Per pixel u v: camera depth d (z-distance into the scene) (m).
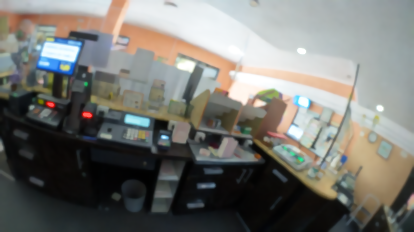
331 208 0.779
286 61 3.407
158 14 3.052
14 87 0.274
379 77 0.677
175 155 0.806
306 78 3.375
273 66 4.492
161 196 0.979
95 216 0.746
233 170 1.087
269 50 3.247
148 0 2.241
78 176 0.611
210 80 1.646
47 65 0.403
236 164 1.028
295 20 0.961
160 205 1.113
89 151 0.635
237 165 1.079
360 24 0.422
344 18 0.511
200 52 6.025
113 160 0.662
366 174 1.438
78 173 0.605
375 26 0.301
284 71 4.171
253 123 1.434
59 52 0.432
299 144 3.118
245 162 1.065
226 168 1.040
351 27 0.530
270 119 1.388
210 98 1.018
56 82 0.501
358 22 0.424
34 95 0.530
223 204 1.289
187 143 1.032
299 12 0.814
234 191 1.248
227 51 5.079
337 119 2.412
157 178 0.876
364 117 1.615
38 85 0.559
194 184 0.980
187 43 5.635
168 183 1.128
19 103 0.295
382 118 1.218
